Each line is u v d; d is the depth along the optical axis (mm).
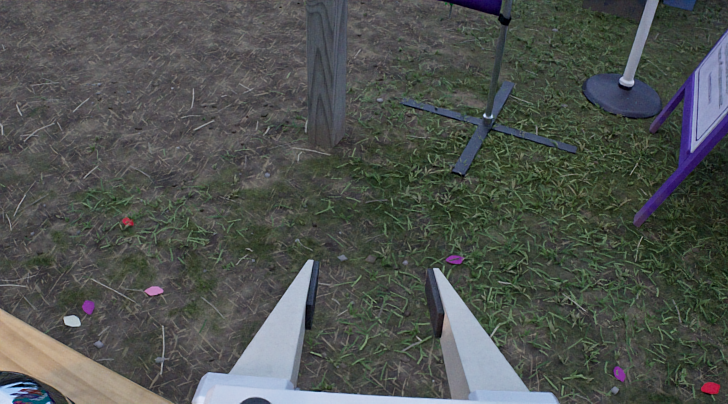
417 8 2809
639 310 1509
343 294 1525
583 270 1604
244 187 1817
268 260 1602
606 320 1484
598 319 1486
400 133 2048
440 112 2142
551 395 135
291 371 142
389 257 1611
